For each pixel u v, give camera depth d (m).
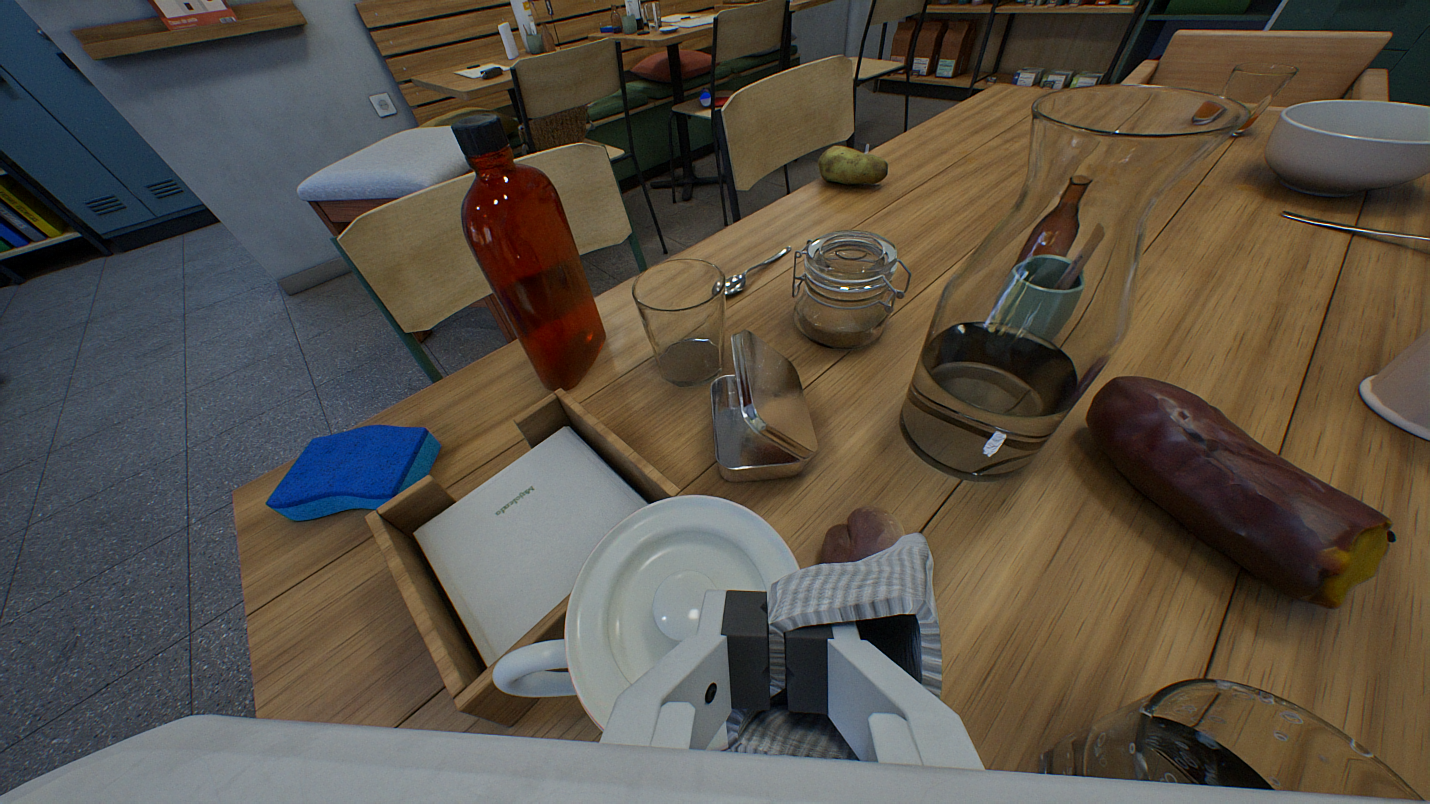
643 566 0.177
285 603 0.297
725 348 0.434
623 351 0.446
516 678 0.164
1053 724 0.215
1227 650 0.229
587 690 0.141
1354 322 0.375
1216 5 2.098
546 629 0.216
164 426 1.587
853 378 0.389
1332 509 0.218
